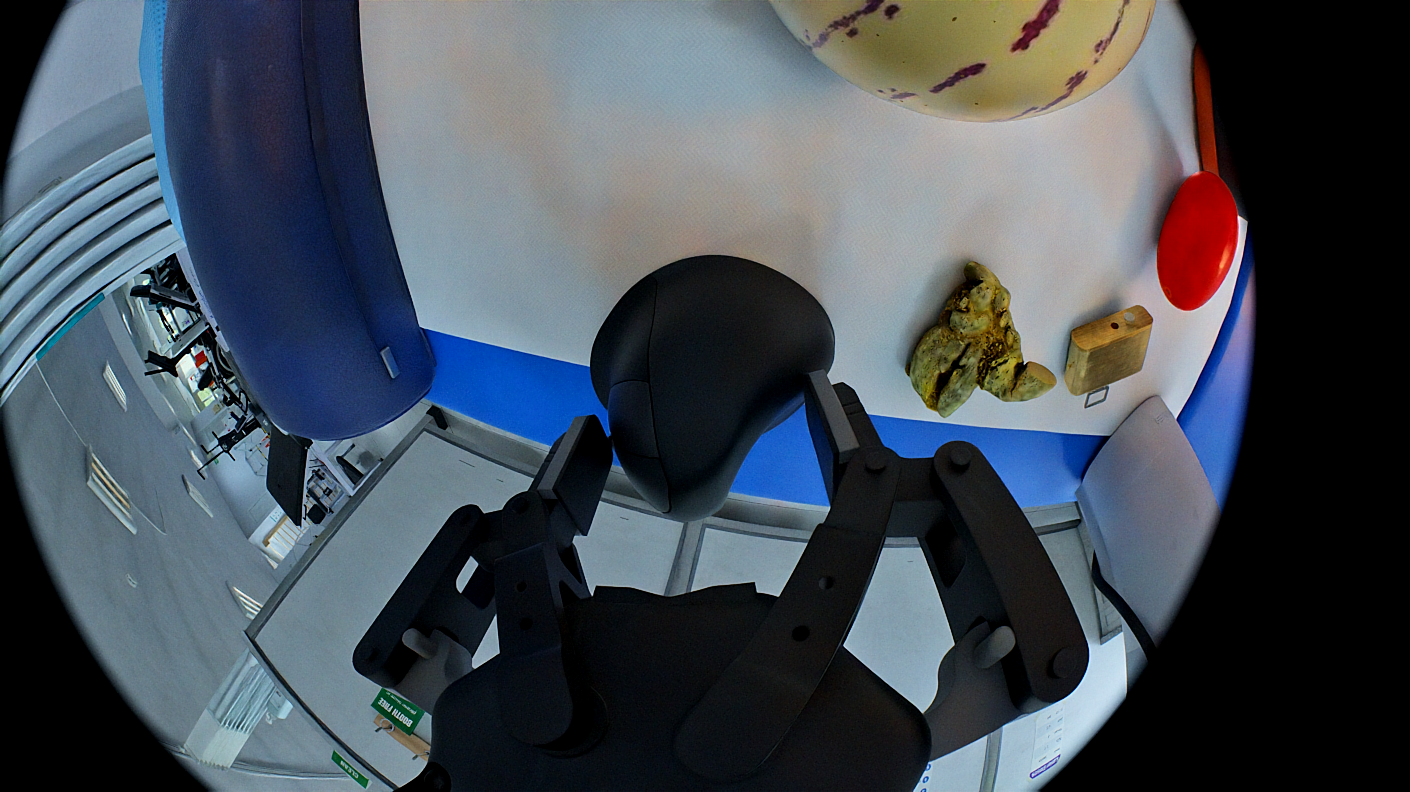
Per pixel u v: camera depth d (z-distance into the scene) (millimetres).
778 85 87
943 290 95
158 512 1086
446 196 143
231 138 81
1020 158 62
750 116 95
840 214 99
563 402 189
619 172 117
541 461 1474
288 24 77
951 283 93
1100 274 57
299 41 85
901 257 97
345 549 884
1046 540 592
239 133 83
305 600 654
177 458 2624
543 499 92
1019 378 64
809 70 81
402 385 181
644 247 127
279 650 442
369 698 451
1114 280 52
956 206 81
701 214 115
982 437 114
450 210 146
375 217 151
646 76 98
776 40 80
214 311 117
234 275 105
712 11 81
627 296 136
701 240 119
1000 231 77
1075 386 69
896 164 85
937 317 100
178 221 175
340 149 124
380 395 169
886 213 93
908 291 101
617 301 142
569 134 115
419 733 407
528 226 138
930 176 81
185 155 72
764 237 112
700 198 112
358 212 141
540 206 132
